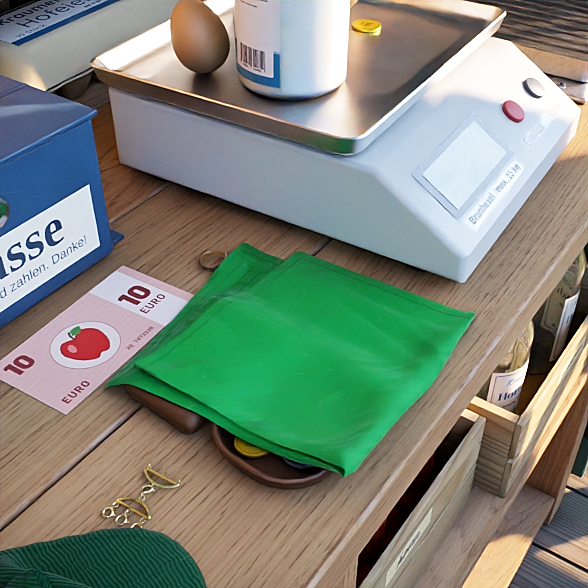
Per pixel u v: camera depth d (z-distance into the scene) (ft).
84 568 1.317
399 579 2.721
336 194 1.864
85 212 1.834
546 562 4.661
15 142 1.635
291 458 1.452
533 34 2.918
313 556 1.342
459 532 3.134
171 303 1.835
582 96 2.564
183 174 2.102
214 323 1.688
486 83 2.133
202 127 1.975
